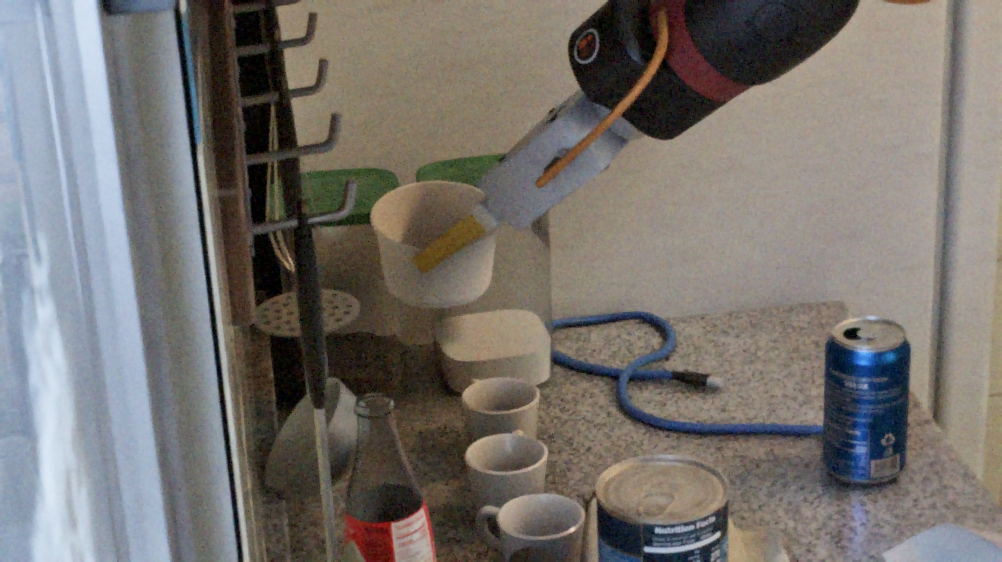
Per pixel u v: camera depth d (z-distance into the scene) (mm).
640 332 1764
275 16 1361
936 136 1790
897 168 1796
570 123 1268
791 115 1759
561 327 1806
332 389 1291
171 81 701
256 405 1511
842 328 1483
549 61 1703
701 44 1216
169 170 714
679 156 1757
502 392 1570
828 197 1797
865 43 1742
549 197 1297
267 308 1472
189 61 701
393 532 1214
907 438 1563
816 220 1804
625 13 1237
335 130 1078
